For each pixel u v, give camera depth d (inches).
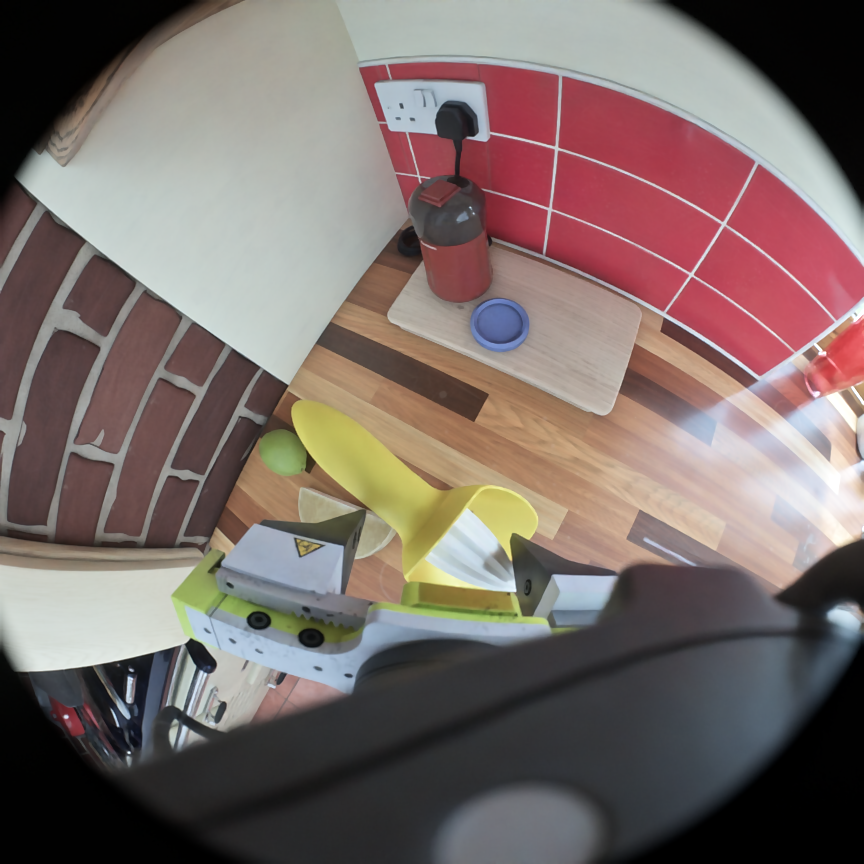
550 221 15.76
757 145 4.53
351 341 19.56
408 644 3.09
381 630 3.09
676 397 15.50
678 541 13.75
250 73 6.47
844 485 10.72
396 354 18.82
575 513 15.21
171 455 13.62
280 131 9.79
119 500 11.07
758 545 12.36
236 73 6.02
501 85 8.96
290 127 10.02
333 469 7.06
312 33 6.60
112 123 3.60
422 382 18.15
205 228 9.93
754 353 13.41
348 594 16.05
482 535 6.81
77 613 7.33
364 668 3.09
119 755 11.28
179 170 7.34
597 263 16.63
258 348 16.11
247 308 14.18
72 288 6.02
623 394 16.12
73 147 2.07
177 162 7.04
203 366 13.44
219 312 12.81
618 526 14.64
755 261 9.03
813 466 12.16
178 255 9.52
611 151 9.62
